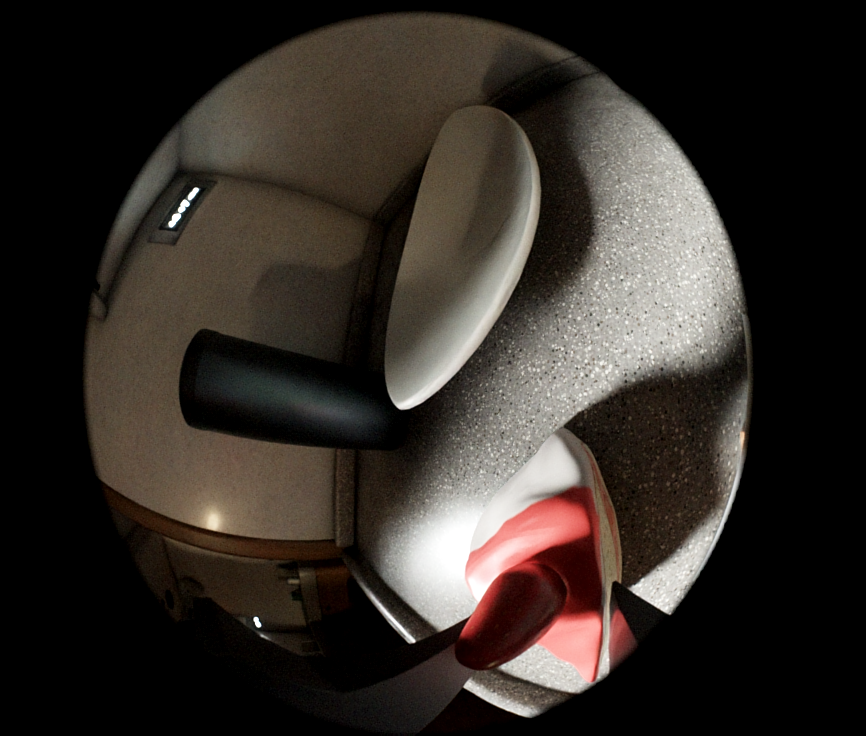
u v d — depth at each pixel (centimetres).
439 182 20.2
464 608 11.5
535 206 8.3
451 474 16.5
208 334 12.3
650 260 6.0
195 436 18.3
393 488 22.7
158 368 14.8
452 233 19.2
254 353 14.6
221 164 16.8
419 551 17.3
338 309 35.3
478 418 15.5
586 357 9.7
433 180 20.5
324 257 34.4
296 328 30.5
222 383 11.9
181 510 13.6
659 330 5.9
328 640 58.2
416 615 15.0
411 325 15.7
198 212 17.7
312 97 12.5
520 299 13.9
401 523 20.4
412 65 9.7
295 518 25.6
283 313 29.3
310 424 16.6
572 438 7.8
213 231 20.7
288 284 30.0
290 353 17.6
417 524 18.4
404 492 21.0
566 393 10.5
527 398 12.6
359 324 35.6
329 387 17.8
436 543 16.0
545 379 11.7
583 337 9.9
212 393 11.4
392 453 24.1
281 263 29.3
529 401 12.4
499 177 14.8
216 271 21.9
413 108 17.3
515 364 13.7
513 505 7.1
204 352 11.3
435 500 17.3
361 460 30.7
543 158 11.9
